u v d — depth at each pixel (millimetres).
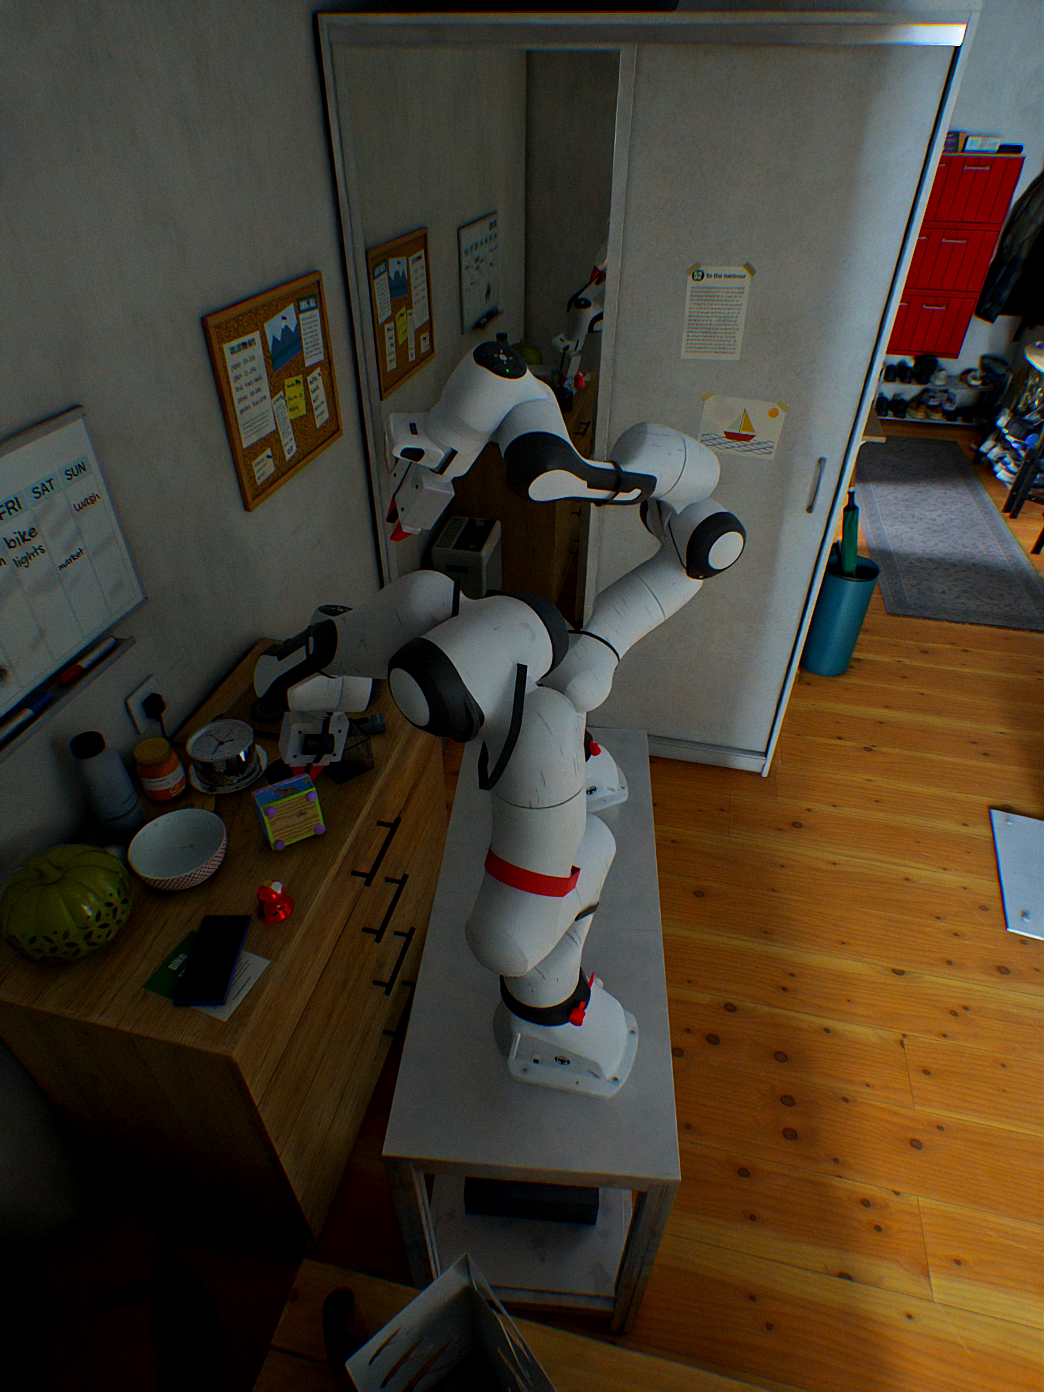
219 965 1151
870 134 1647
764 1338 1493
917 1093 1864
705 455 1229
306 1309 1159
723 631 2451
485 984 1258
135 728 1480
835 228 1759
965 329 5306
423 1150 1060
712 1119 1811
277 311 1735
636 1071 1149
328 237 1930
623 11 1680
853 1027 1994
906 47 1554
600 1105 1109
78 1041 1179
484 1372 1101
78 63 1140
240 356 1621
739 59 1621
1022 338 5392
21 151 1070
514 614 846
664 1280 1565
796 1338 1494
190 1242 1607
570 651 1327
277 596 1939
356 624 955
